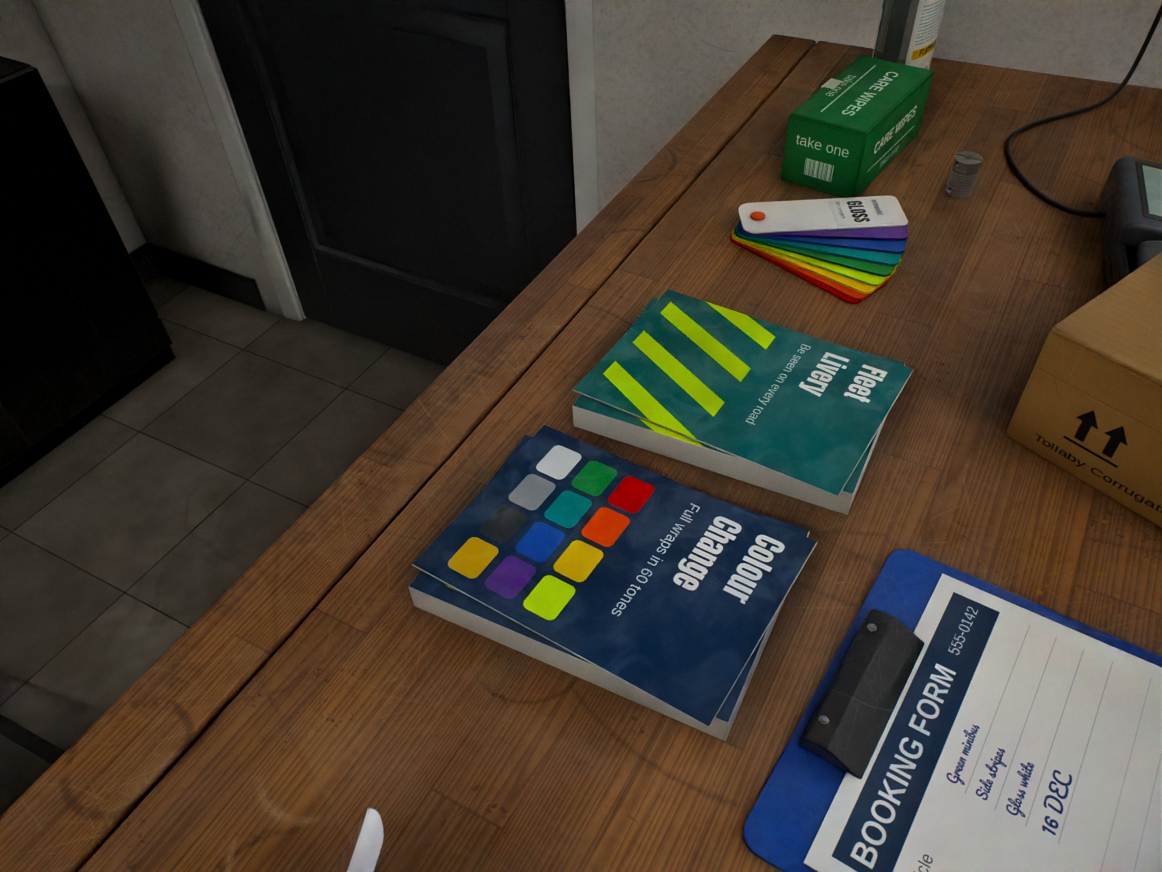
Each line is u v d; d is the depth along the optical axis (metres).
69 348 1.941
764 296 0.782
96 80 2.059
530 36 1.441
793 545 0.559
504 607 0.536
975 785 0.469
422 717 0.514
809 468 0.605
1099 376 0.569
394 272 2.013
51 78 2.070
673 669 0.502
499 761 0.493
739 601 0.532
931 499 0.612
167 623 1.668
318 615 0.566
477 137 1.636
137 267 2.412
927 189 0.893
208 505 1.872
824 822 0.459
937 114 1.002
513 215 1.724
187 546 1.797
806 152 0.883
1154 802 0.460
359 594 0.576
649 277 0.809
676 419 0.644
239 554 1.776
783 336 0.704
